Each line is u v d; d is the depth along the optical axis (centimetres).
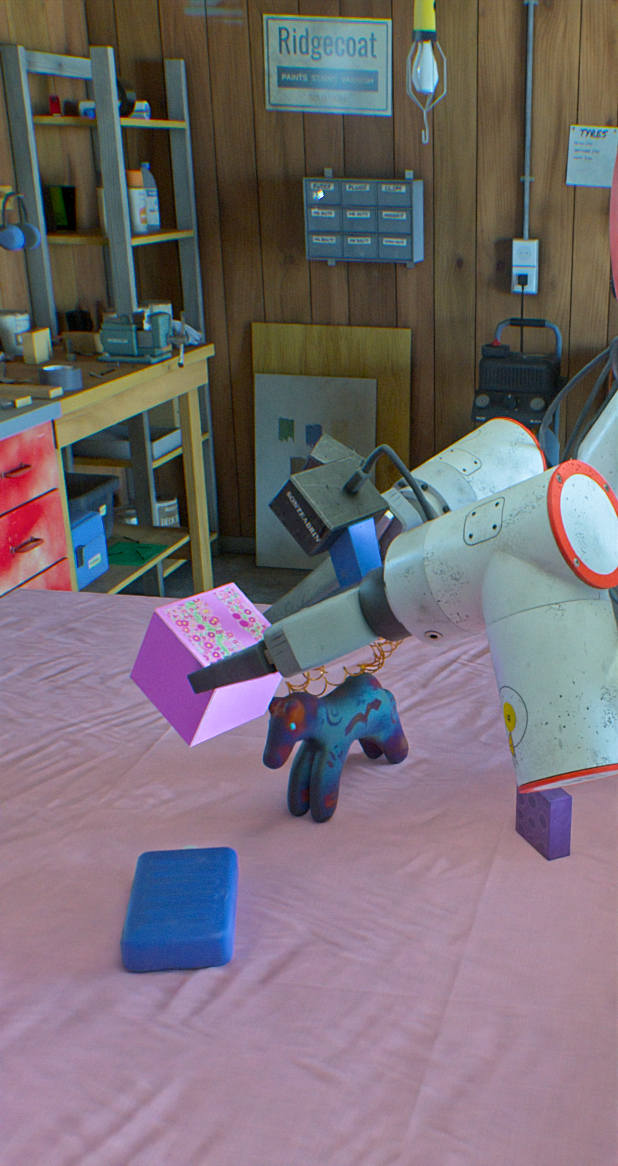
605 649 77.3
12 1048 100.6
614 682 76.9
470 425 503.5
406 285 485.7
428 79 279.4
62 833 131.9
